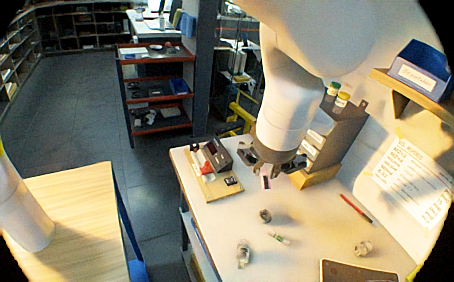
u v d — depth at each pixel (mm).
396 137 478
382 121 507
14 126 1906
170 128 1925
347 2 120
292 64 230
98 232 441
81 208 479
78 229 438
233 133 2210
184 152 661
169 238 1300
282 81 227
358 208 562
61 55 3544
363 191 586
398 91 341
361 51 152
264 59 221
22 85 2517
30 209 343
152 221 1376
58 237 414
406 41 414
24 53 2632
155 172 1712
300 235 494
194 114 1950
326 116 310
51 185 514
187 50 1742
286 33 132
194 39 1629
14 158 1591
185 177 595
